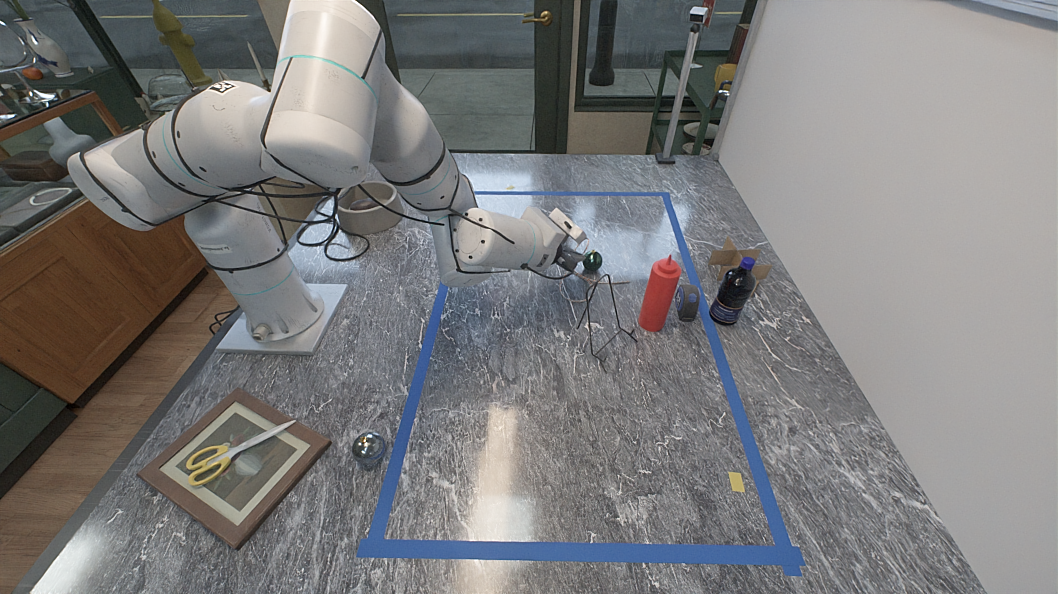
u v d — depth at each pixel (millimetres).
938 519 605
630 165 1422
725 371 799
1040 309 489
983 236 555
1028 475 497
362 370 812
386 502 632
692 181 1336
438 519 614
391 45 2127
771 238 1084
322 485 652
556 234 757
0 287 1311
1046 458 480
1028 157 505
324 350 850
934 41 633
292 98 382
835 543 584
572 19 1990
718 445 691
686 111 2279
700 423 721
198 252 2049
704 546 584
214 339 879
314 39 395
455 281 769
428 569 568
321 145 384
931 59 637
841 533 594
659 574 560
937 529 596
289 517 619
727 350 836
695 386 775
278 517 619
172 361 1766
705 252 1068
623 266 1031
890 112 712
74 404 1586
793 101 999
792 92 1004
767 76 1123
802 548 581
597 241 1108
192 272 2017
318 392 777
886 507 618
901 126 689
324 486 651
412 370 811
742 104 1266
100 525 614
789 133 1013
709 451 684
